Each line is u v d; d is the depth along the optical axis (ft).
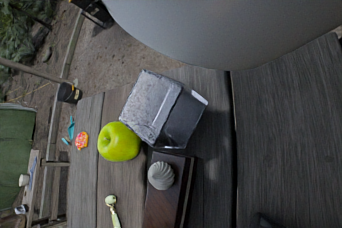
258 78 0.673
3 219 4.156
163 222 0.618
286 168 0.544
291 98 0.585
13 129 8.833
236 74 0.732
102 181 1.073
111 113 1.162
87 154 1.237
